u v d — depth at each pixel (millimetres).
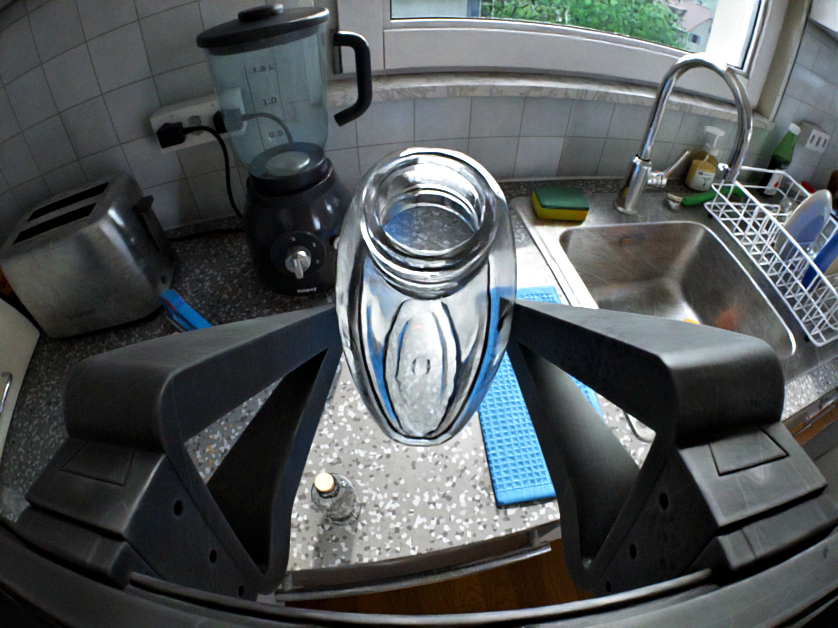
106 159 545
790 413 434
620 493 67
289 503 76
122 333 529
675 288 831
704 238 723
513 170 760
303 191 466
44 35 336
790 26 516
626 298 821
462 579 1077
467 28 565
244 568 56
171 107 506
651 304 813
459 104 635
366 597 1038
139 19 393
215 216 702
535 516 382
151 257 516
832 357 490
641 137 733
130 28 398
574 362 67
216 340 61
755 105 711
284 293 558
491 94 607
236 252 640
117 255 446
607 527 65
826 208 493
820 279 499
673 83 506
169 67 470
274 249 491
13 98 382
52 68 384
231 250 644
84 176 551
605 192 768
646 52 611
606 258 755
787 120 708
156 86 485
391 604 1026
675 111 687
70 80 415
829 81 594
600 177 803
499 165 746
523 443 431
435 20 551
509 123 678
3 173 468
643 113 687
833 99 640
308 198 475
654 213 726
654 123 573
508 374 488
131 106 494
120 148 541
